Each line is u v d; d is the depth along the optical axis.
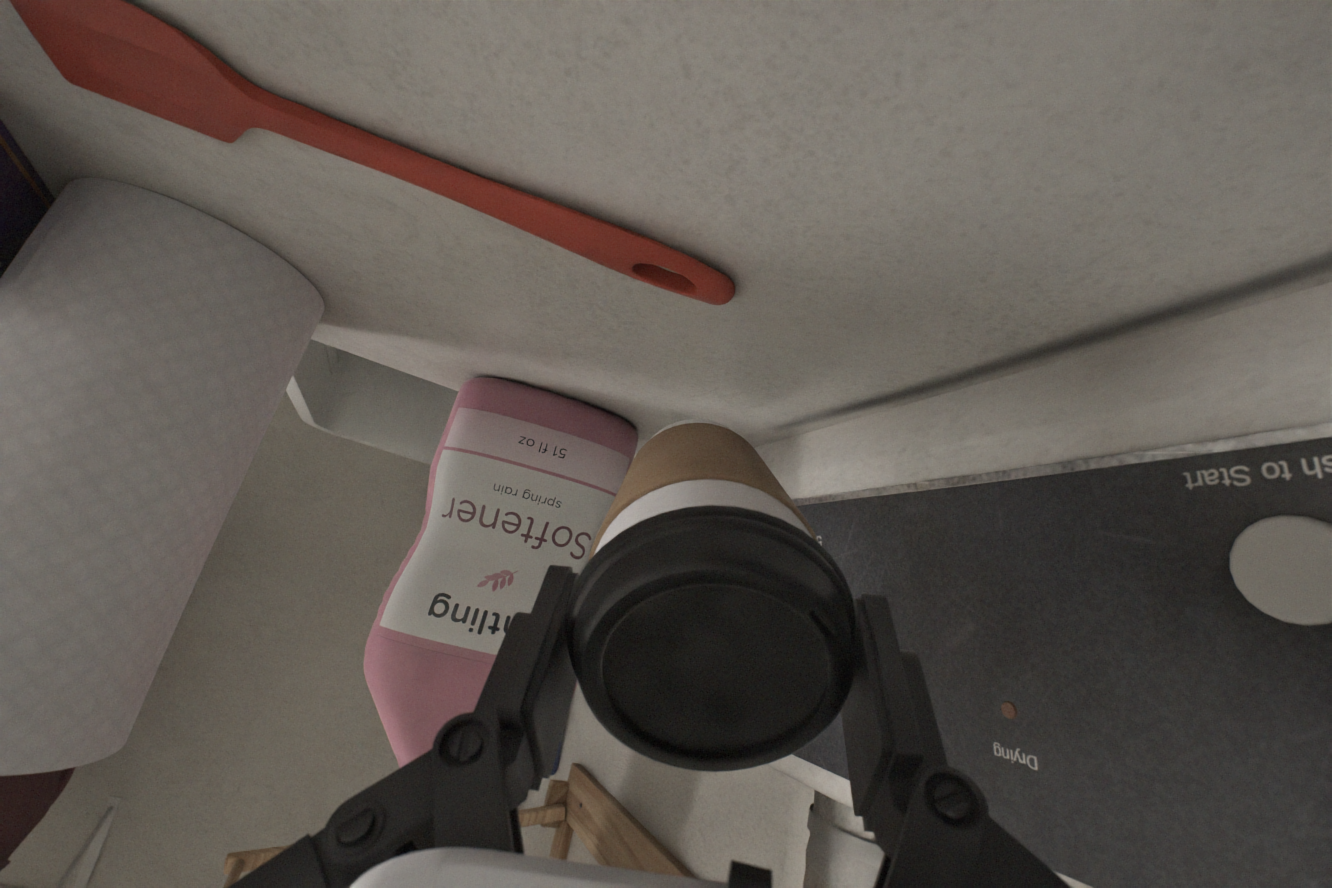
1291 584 0.140
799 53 0.126
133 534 0.228
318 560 1.313
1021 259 0.170
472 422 0.356
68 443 0.213
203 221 0.251
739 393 0.310
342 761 1.243
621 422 0.384
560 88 0.150
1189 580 0.164
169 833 1.085
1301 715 0.138
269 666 1.225
